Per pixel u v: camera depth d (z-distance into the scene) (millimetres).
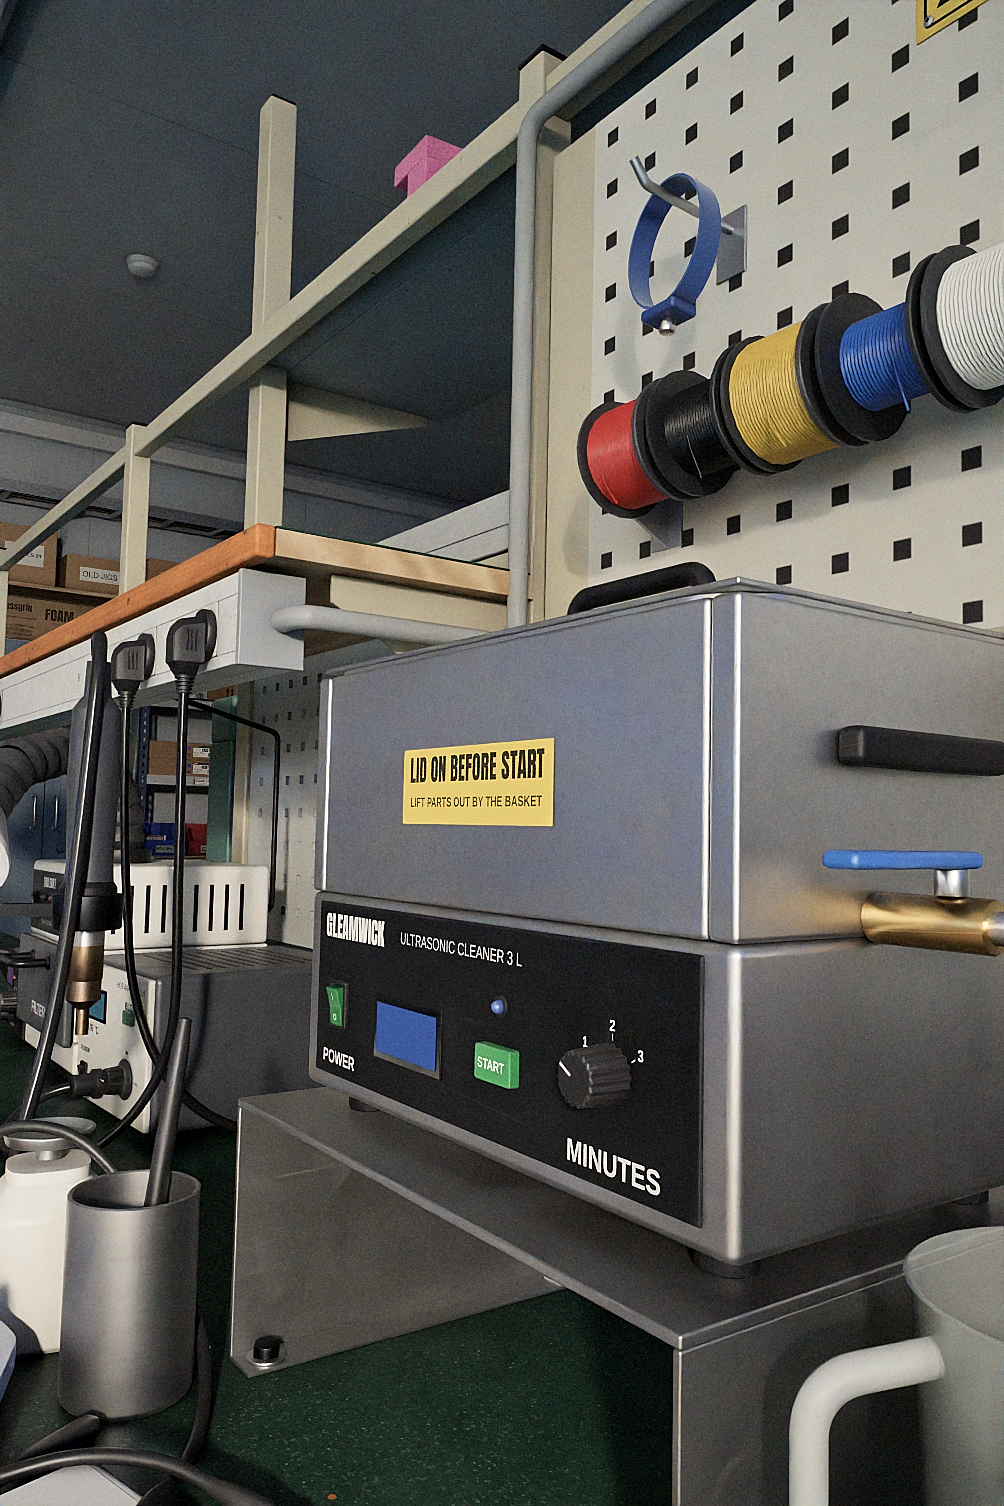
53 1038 661
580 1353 527
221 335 4524
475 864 415
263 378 1435
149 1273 464
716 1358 292
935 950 362
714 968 314
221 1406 472
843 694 340
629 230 774
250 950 1040
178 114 3116
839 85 631
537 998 377
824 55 641
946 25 575
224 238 3772
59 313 4358
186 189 3485
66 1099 983
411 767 456
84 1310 461
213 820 1729
